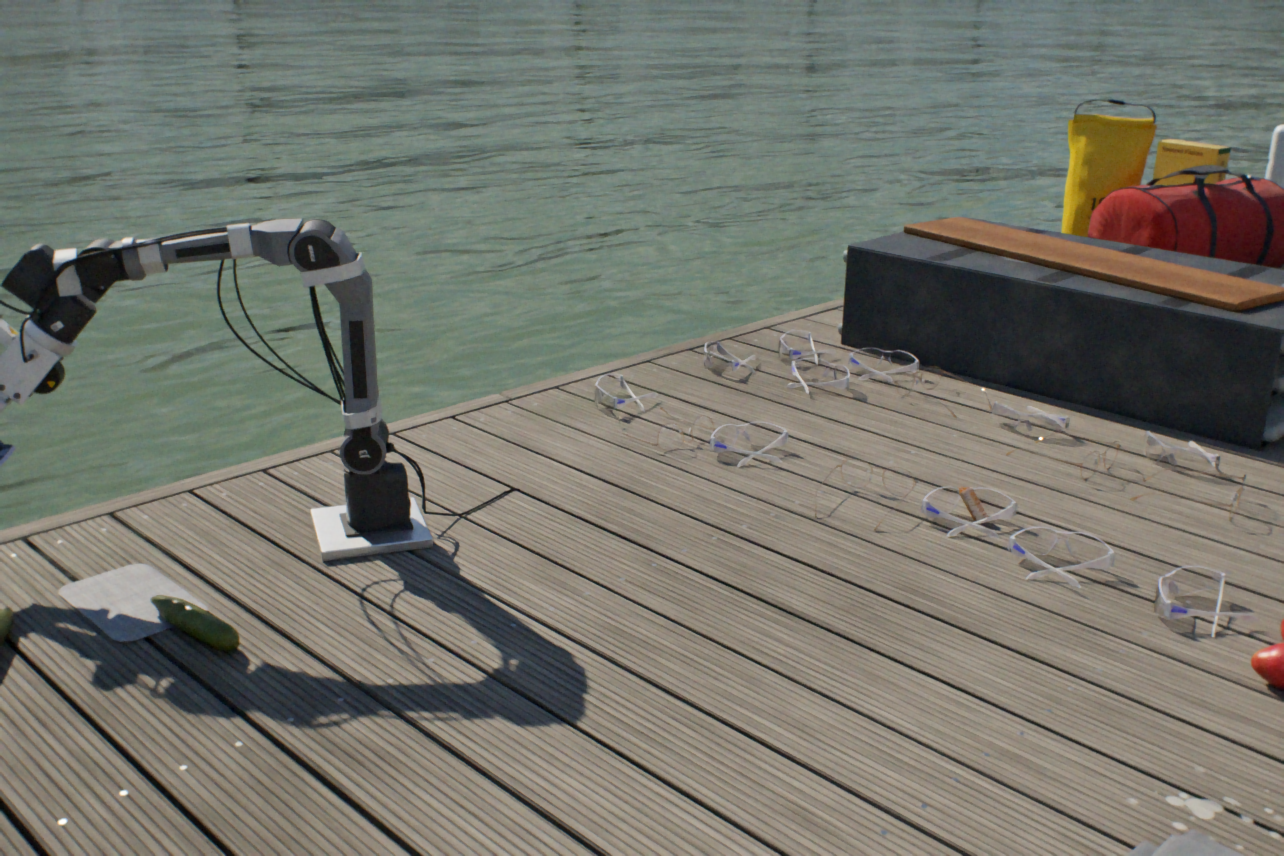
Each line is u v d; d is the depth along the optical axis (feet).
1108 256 8.489
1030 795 4.338
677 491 6.685
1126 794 4.339
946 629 5.372
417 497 6.565
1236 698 4.906
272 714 4.704
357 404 5.834
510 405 7.890
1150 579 5.831
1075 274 8.248
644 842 4.065
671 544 6.094
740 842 4.072
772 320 9.780
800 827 4.146
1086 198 12.018
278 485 6.679
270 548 5.986
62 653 5.085
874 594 5.655
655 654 5.147
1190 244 10.696
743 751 4.534
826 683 4.966
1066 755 4.545
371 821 4.195
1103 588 5.744
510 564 5.873
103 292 5.595
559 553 5.990
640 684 4.934
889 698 4.873
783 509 6.529
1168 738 4.650
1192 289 7.687
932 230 9.189
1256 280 8.178
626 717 4.722
